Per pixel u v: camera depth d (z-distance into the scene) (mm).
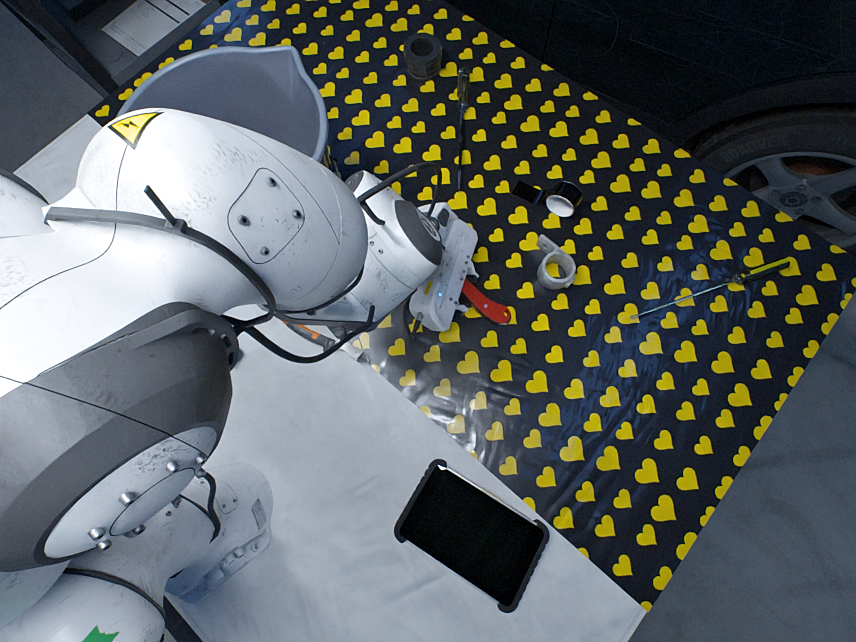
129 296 166
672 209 809
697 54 1063
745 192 815
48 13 1029
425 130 873
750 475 1405
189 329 170
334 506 681
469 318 760
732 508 1379
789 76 990
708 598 1312
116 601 338
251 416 723
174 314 173
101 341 148
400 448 702
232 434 716
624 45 1143
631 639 1287
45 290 150
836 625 1284
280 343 757
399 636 629
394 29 949
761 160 1219
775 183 1288
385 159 856
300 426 716
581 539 658
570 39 1214
